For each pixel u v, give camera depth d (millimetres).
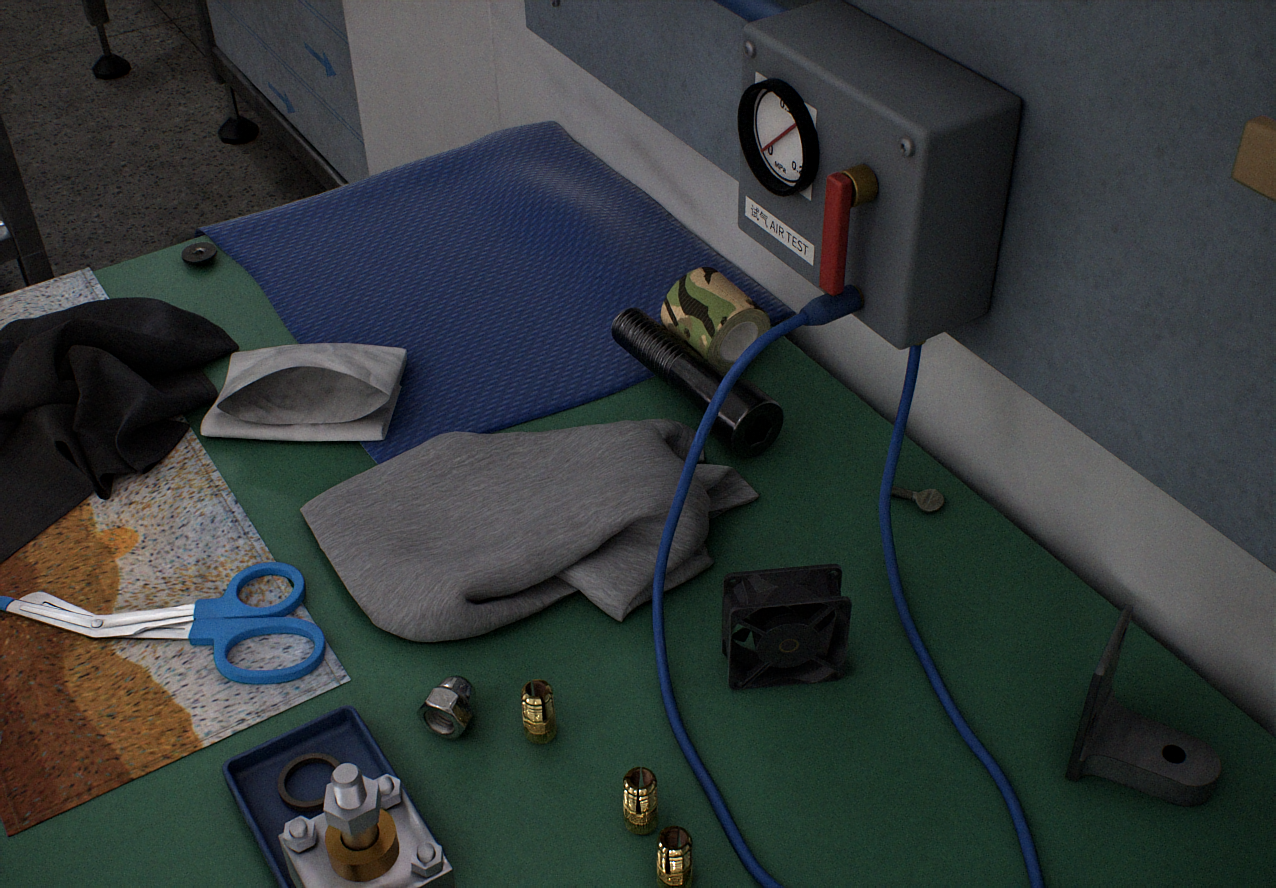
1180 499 683
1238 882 660
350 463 899
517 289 1031
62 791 721
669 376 915
